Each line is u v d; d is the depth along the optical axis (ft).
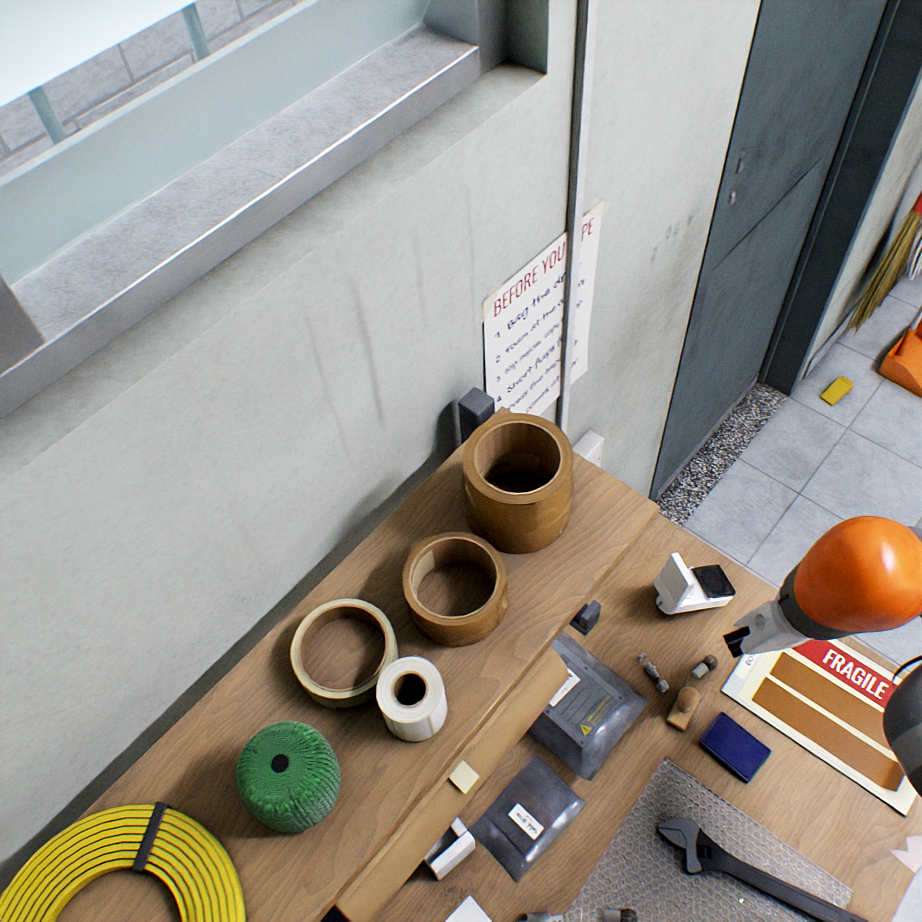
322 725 2.405
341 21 2.078
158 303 1.996
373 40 2.327
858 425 8.470
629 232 3.506
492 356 3.112
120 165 1.843
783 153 5.654
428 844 3.043
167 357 1.911
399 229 2.311
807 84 5.312
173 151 1.976
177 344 1.932
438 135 2.331
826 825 4.043
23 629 1.999
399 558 2.698
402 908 3.948
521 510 2.441
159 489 2.110
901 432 8.391
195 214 2.041
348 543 3.022
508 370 3.272
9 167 8.245
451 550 2.606
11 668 2.036
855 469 8.176
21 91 1.716
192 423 2.078
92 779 2.548
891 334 9.127
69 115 8.434
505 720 3.199
